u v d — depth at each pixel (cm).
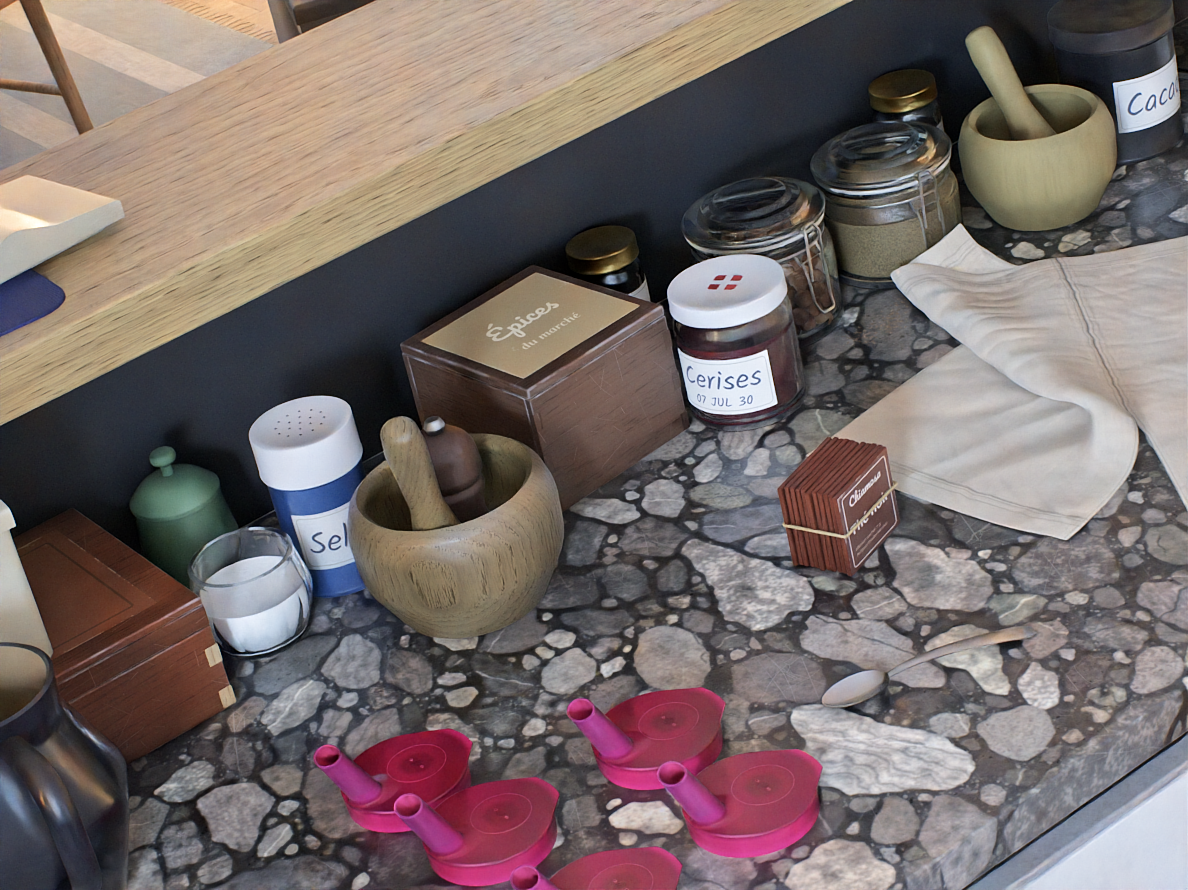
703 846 153.7
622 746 159.4
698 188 209.7
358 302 194.6
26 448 182.5
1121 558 169.6
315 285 192.0
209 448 190.9
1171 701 157.1
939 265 202.8
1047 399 186.8
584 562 181.6
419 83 185.0
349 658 177.5
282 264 171.4
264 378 191.9
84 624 171.4
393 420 166.7
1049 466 179.7
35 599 175.2
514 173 199.2
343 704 173.2
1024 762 154.7
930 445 184.8
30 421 182.1
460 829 157.2
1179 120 215.5
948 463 182.4
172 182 179.1
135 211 176.3
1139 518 172.9
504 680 171.9
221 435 191.2
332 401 182.7
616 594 177.6
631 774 159.1
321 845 161.3
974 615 167.7
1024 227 207.9
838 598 172.1
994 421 185.8
